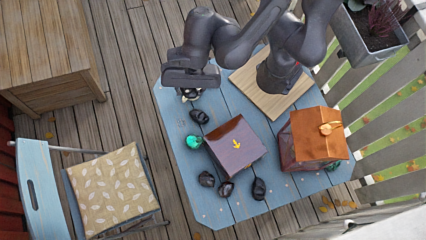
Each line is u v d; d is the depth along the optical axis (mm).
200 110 1388
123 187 1500
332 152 1084
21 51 1755
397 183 1595
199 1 2493
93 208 1463
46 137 2069
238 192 1307
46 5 1862
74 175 1518
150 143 2094
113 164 1539
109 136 2095
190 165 1333
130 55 2303
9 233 1658
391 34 1291
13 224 1765
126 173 1526
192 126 1391
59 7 1862
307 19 1052
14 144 1206
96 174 1516
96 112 2145
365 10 1322
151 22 2405
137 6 2447
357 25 1295
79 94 1999
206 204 1284
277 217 1980
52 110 2076
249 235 1936
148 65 2284
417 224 928
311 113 1135
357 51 1286
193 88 1164
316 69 2127
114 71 2254
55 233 1165
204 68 1091
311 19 1047
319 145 1092
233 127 1290
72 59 1755
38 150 1272
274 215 1984
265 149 1266
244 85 1454
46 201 1194
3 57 1737
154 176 2024
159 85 1448
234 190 1309
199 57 1006
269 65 1304
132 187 1503
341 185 2068
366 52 1231
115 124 2125
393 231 918
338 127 1068
